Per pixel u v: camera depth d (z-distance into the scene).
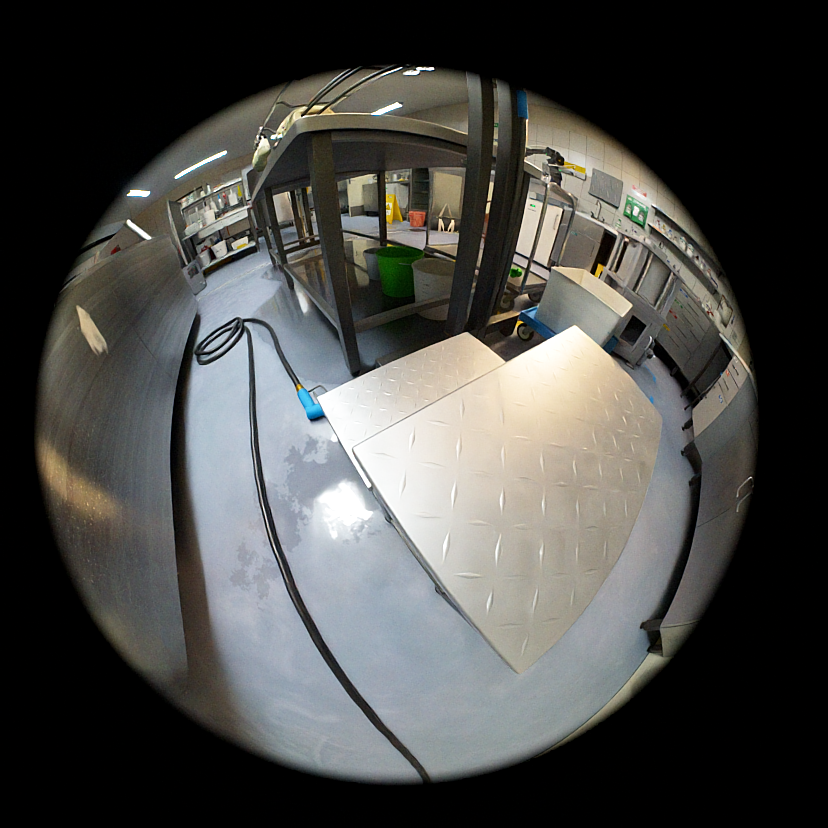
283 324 1.079
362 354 0.913
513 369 0.260
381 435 0.212
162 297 0.617
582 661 0.240
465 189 0.341
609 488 0.172
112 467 0.225
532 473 0.188
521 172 0.257
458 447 0.204
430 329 1.007
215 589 0.419
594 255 1.185
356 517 0.578
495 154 0.265
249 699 0.184
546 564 0.142
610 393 0.245
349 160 0.476
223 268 2.291
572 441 0.205
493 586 0.139
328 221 0.362
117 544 0.158
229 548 0.501
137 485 0.308
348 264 1.560
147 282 0.445
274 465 0.655
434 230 2.498
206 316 1.307
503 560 0.149
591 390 0.246
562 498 0.173
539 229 0.631
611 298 0.716
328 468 0.653
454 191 2.175
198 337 1.131
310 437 0.709
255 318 1.109
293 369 0.879
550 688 0.209
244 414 0.762
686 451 0.552
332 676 0.318
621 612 0.303
